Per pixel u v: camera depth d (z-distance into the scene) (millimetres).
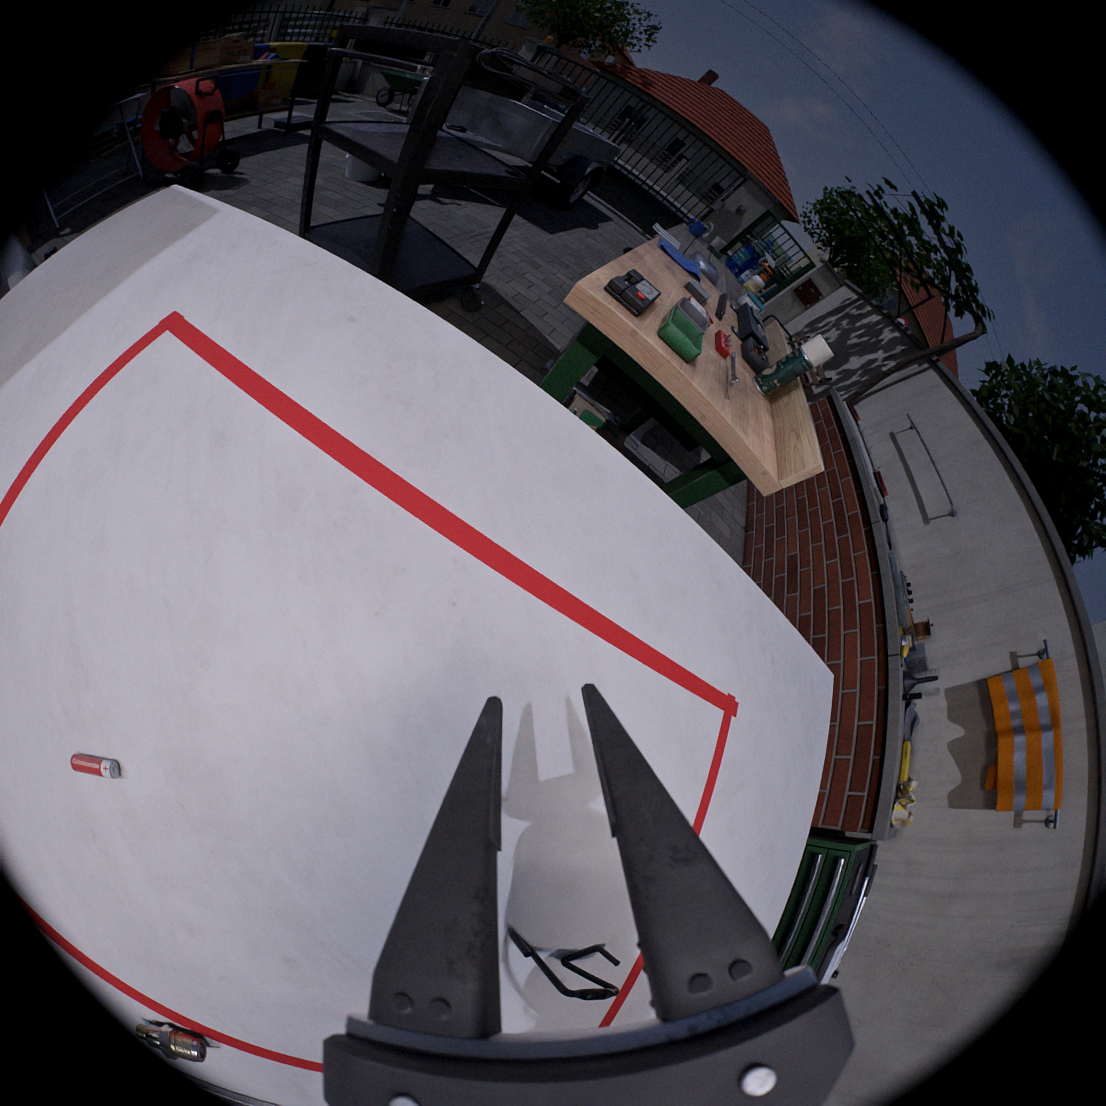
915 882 458
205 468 193
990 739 524
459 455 327
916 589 1124
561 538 364
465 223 1545
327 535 244
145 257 132
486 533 321
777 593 1556
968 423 1039
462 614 289
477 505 324
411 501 290
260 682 188
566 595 348
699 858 57
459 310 1306
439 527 298
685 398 448
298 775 182
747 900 368
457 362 356
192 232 173
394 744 229
